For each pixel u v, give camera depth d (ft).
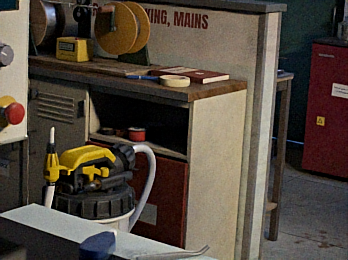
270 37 9.784
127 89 9.347
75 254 4.183
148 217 9.532
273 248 12.207
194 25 10.196
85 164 7.786
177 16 10.323
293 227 13.173
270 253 12.000
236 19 9.833
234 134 9.829
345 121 15.472
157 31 10.545
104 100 10.078
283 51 18.701
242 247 10.301
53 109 10.150
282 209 14.065
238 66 9.924
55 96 10.082
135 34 9.779
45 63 10.349
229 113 9.646
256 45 9.731
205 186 9.497
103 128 9.998
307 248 12.259
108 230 4.579
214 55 10.099
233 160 9.922
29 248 4.225
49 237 4.400
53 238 4.389
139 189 9.545
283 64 18.756
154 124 9.991
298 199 14.668
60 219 4.714
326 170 15.873
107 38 10.040
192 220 9.398
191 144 9.098
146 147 8.633
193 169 9.220
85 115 9.855
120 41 9.929
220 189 9.791
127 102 10.460
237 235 10.323
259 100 9.824
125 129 9.975
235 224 10.255
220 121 9.512
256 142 9.944
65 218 4.735
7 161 10.800
